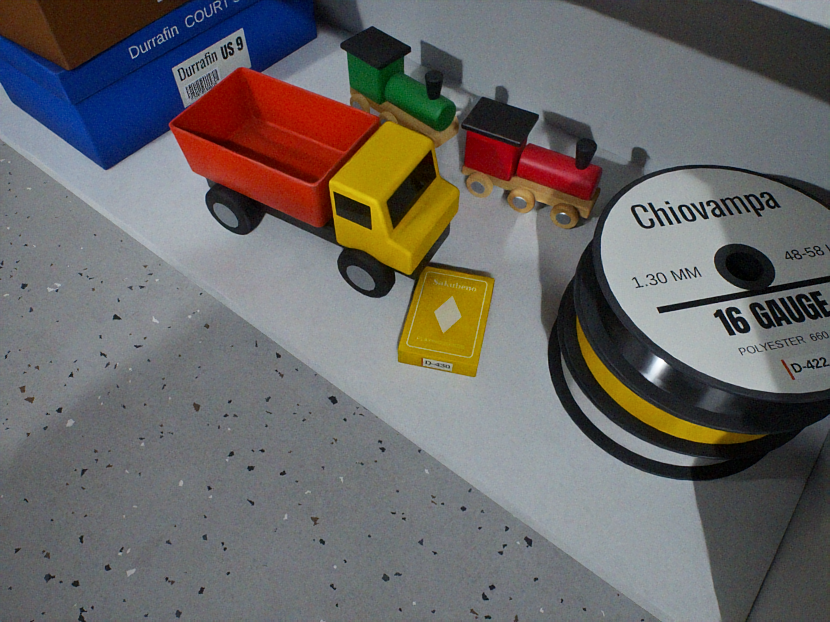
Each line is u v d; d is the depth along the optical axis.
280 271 0.592
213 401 0.648
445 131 0.668
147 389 0.656
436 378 0.528
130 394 0.652
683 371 0.374
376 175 0.495
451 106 0.649
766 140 0.573
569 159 0.594
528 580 0.550
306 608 0.536
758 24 0.513
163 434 0.627
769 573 0.436
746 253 0.426
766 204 0.452
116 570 0.552
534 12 0.637
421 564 0.557
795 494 0.471
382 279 0.539
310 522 0.578
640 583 0.435
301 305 0.570
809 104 0.529
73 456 0.613
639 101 0.629
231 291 0.579
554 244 0.613
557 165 0.593
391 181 0.493
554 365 0.532
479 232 0.621
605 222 0.441
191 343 0.689
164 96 0.679
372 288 0.555
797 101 0.533
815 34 0.491
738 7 0.514
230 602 0.538
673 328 0.390
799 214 0.447
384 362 0.536
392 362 0.536
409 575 0.552
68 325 0.701
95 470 0.605
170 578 0.549
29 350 0.682
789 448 0.492
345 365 0.534
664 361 0.379
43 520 0.577
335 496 0.592
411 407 0.512
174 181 0.662
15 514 0.579
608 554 0.446
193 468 0.607
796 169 0.573
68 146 0.694
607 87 0.641
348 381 0.526
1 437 0.624
